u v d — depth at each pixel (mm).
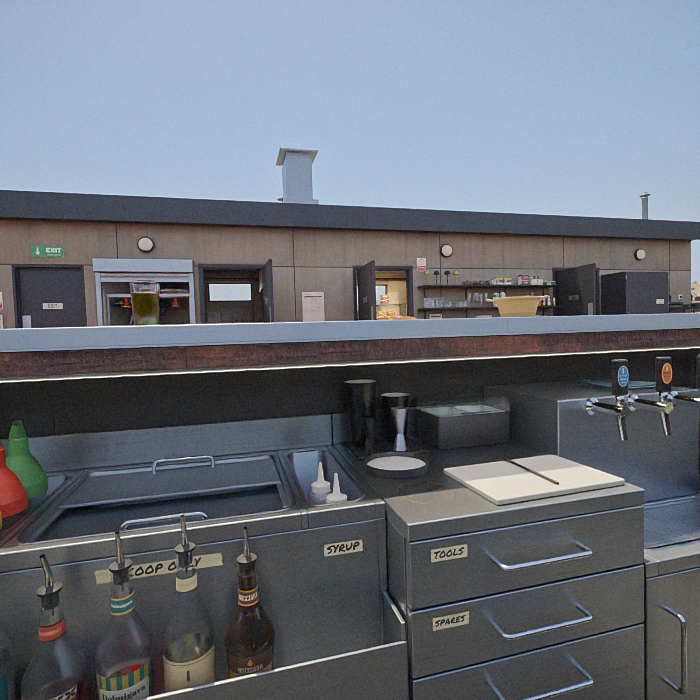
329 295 6453
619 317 1110
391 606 791
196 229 5954
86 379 1122
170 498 1133
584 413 1109
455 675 767
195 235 5954
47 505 877
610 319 1103
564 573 818
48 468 1093
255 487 1187
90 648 713
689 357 1631
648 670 878
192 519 854
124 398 1146
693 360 1637
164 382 1170
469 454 1137
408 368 1347
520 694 802
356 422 1196
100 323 5616
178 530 742
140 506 929
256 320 10424
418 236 6779
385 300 10787
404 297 11360
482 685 781
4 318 5420
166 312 9716
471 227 6792
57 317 5635
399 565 781
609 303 7522
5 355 776
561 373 1489
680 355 1620
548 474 928
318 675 703
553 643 817
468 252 7006
